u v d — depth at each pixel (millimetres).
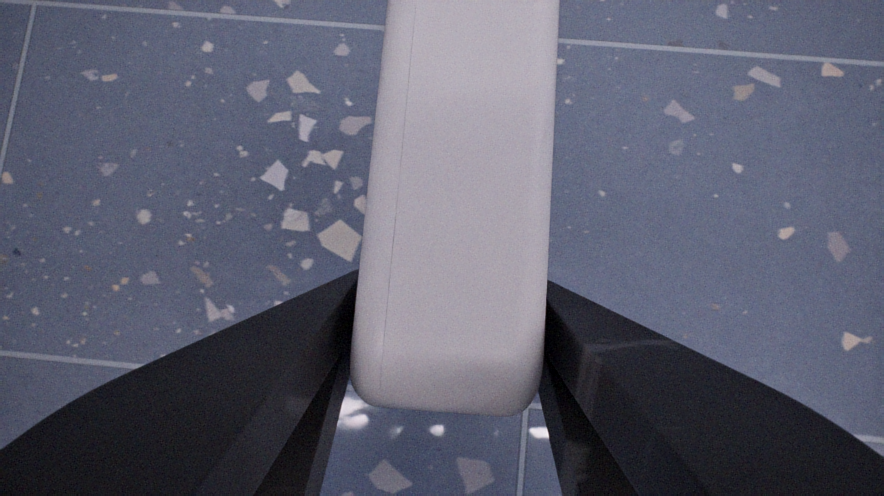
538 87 106
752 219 270
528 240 101
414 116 103
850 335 261
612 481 97
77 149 285
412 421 261
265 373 79
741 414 71
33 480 56
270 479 95
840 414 256
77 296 274
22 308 274
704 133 277
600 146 277
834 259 266
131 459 60
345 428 262
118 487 56
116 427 65
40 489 55
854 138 274
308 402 92
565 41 285
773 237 268
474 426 260
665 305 265
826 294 264
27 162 284
